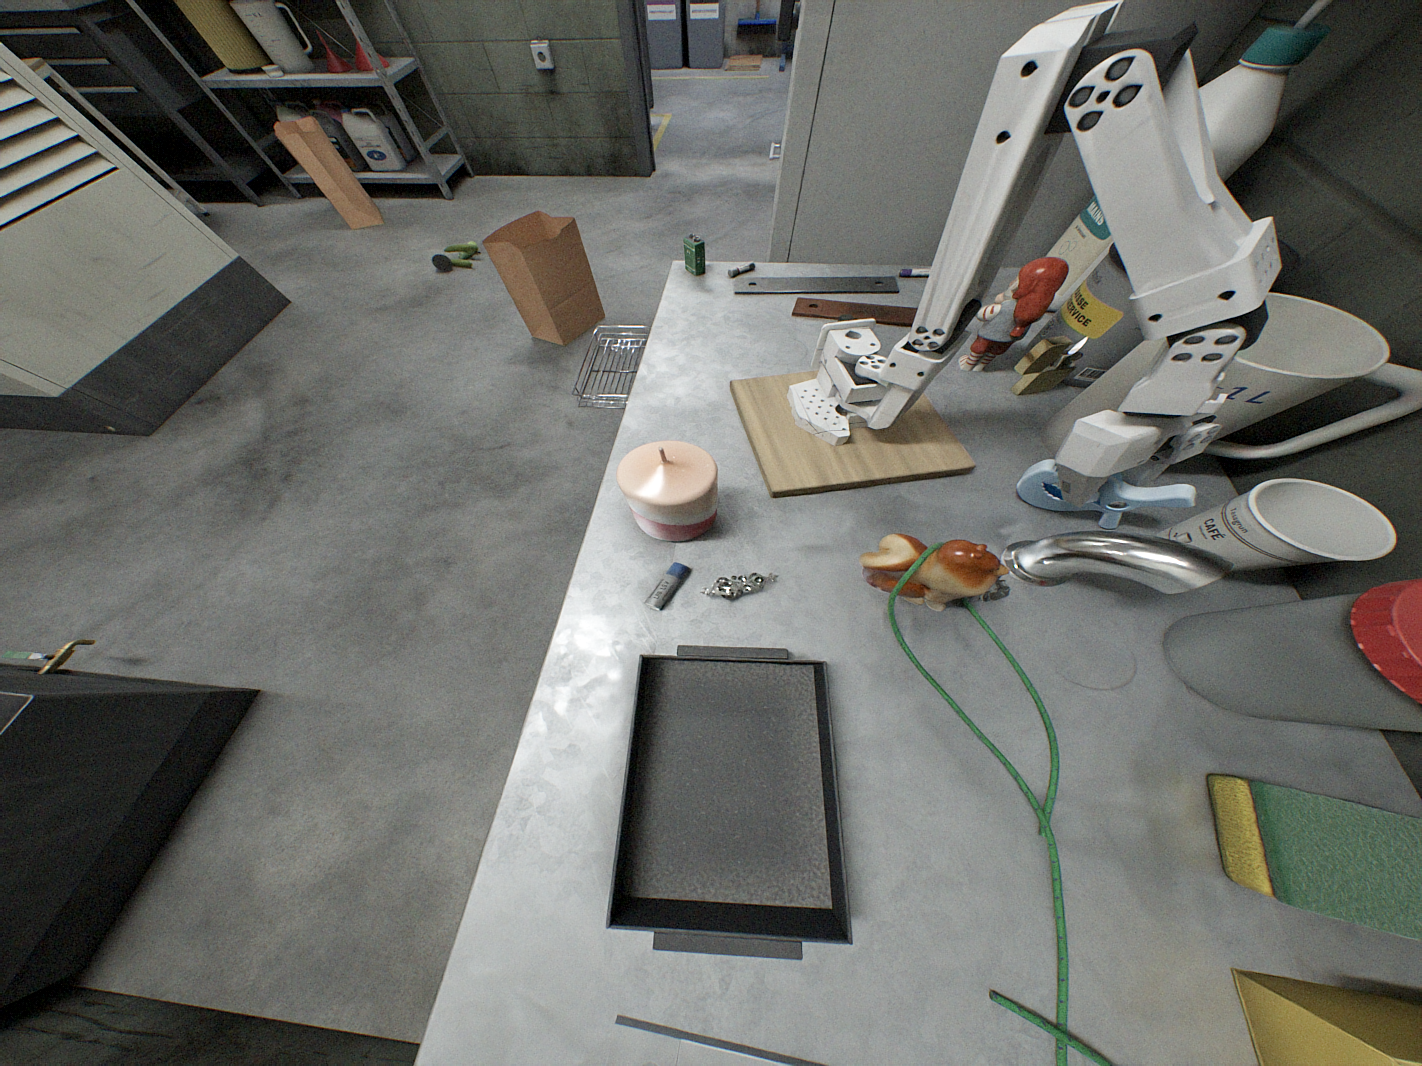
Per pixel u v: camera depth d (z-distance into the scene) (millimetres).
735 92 3261
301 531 1334
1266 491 278
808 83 458
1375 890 203
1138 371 294
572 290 1623
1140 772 255
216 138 2566
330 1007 792
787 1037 204
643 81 2199
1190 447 250
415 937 838
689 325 489
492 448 1486
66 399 1365
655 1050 200
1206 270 170
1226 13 388
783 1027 206
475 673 1095
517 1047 205
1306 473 313
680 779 258
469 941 225
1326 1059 176
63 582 1267
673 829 246
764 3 3389
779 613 312
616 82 2156
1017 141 166
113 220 1416
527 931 227
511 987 216
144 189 1477
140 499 1419
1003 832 242
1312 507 275
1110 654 290
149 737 845
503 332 1821
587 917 229
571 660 299
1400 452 270
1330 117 325
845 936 202
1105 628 299
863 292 508
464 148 2499
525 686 1074
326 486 1422
